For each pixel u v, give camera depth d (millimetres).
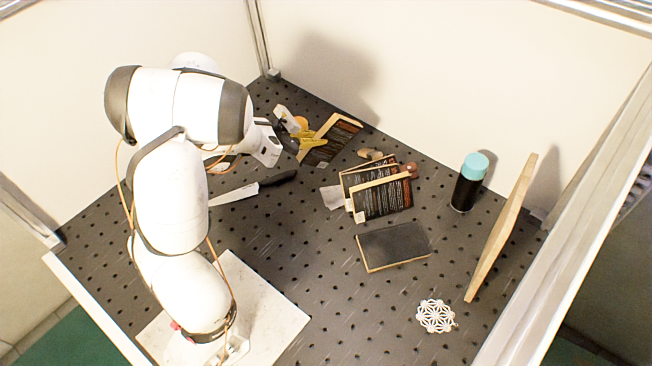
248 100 658
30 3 948
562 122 974
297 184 1338
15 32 953
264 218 1270
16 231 1660
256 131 993
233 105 628
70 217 1308
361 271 1151
